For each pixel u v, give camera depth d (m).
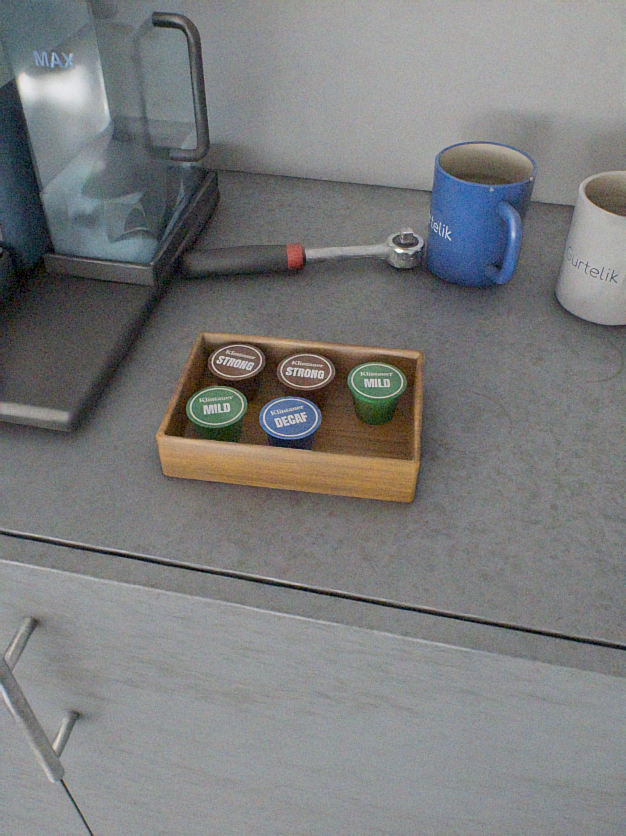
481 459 0.497
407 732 0.479
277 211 0.731
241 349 0.526
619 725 0.419
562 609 0.416
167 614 0.441
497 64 0.672
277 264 0.639
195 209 0.665
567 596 0.422
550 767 0.470
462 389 0.546
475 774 0.499
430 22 0.661
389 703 0.458
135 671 0.502
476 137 0.720
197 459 0.468
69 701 0.559
